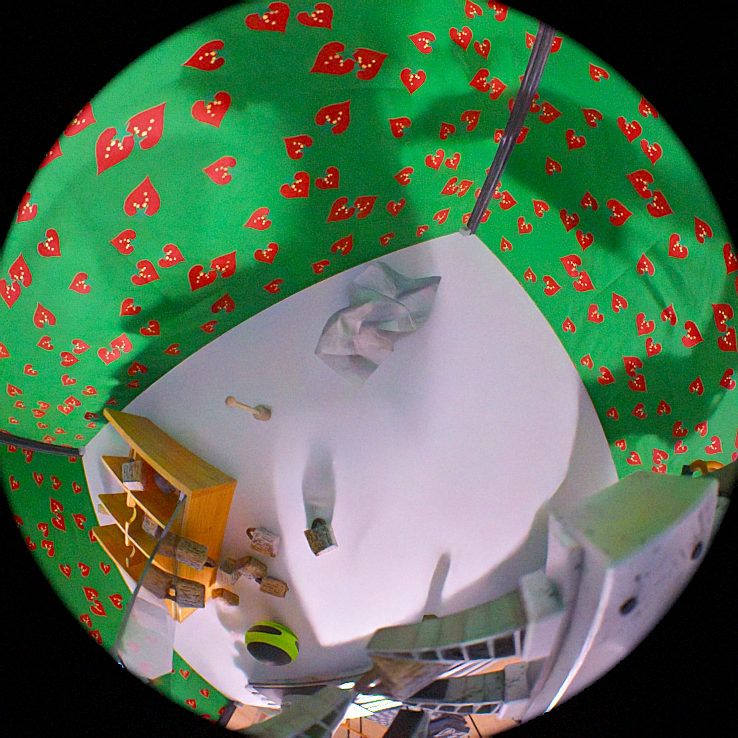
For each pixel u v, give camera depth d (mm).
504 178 295
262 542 246
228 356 352
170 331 275
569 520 50
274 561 256
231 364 348
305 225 273
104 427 290
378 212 314
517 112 161
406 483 303
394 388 345
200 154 114
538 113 139
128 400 306
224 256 241
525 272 390
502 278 421
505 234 382
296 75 84
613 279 212
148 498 202
